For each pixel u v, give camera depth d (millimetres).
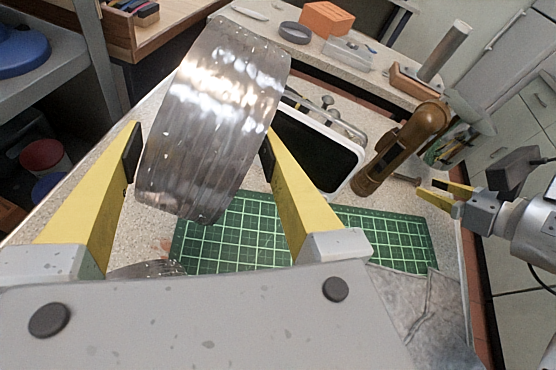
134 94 526
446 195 537
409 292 371
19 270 51
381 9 1907
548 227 249
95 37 334
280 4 747
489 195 340
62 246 58
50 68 295
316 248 77
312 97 594
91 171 86
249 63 117
